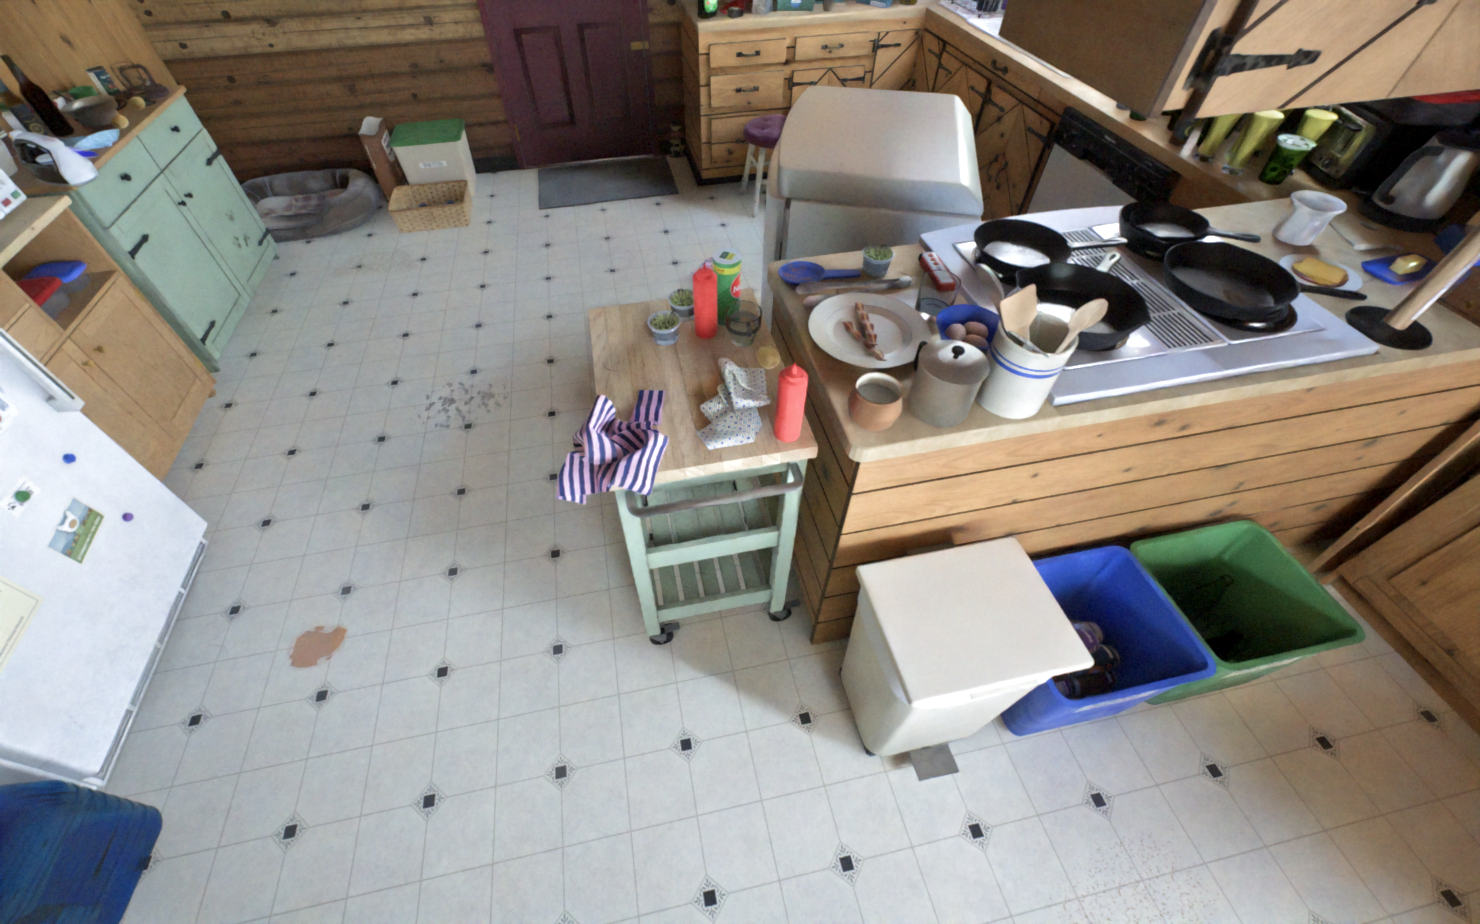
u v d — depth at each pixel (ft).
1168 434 4.285
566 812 4.977
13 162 6.826
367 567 6.550
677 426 4.103
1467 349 4.230
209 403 8.313
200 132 9.054
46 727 4.489
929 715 4.232
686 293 4.889
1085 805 4.961
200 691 5.681
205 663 5.860
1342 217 5.472
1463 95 5.074
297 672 5.789
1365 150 5.529
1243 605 5.586
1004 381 3.675
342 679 5.738
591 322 4.895
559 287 10.080
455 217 11.297
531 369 8.698
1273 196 5.753
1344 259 5.012
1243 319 4.329
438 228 11.395
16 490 4.538
